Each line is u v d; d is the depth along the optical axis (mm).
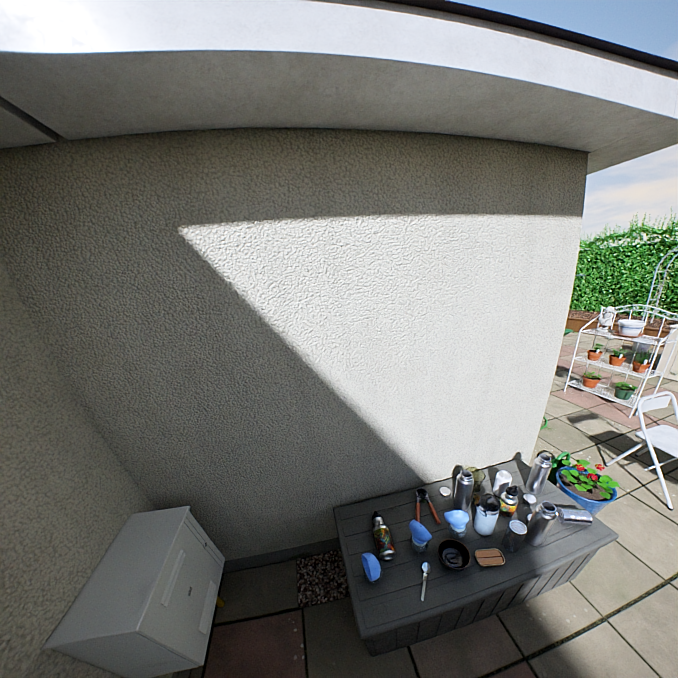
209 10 325
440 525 985
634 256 4535
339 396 947
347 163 675
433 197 759
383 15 373
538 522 797
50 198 551
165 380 784
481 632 860
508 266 905
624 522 1225
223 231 673
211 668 795
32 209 549
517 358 1079
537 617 878
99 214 591
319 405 943
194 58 359
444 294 889
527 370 1121
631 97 521
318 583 1144
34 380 617
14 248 568
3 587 409
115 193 583
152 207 614
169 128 540
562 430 2141
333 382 920
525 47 436
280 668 796
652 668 684
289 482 1054
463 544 839
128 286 668
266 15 343
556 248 923
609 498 1233
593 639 769
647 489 1399
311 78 441
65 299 640
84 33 303
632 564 1003
